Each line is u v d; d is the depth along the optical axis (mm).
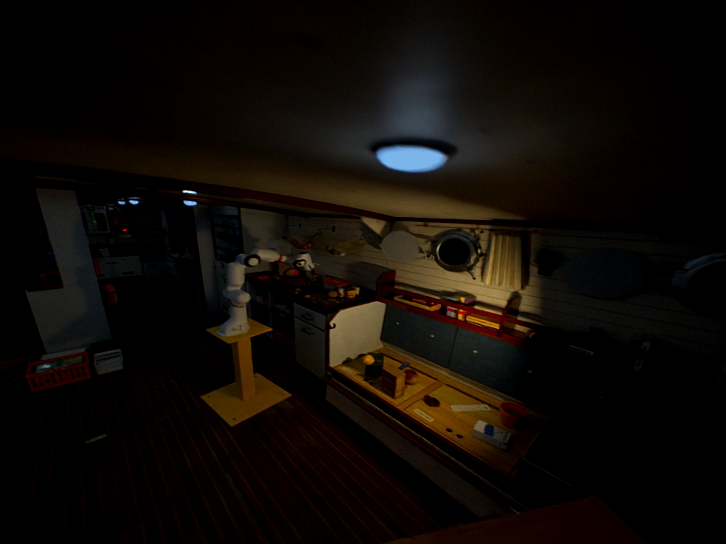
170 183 1328
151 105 413
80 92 380
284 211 3004
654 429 1356
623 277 1340
